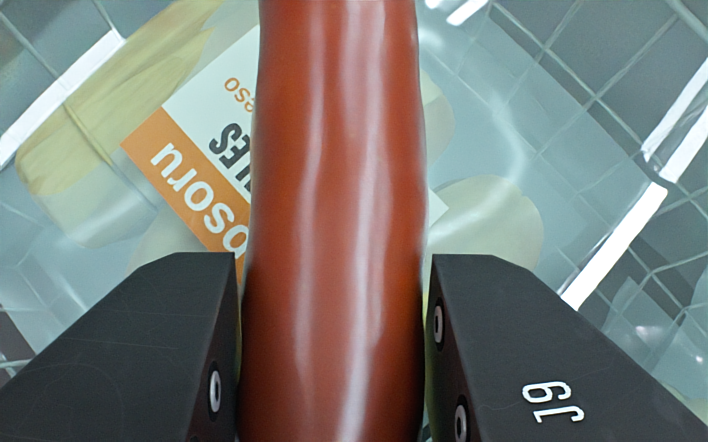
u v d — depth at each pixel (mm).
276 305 89
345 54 95
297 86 95
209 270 91
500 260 97
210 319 80
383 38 98
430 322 98
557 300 86
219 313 82
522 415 64
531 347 76
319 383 83
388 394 85
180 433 60
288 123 94
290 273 89
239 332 100
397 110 97
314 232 89
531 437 61
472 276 92
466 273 93
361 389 83
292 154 93
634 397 67
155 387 66
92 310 80
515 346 76
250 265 95
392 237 91
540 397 67
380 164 92
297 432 82
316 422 82
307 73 95
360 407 83
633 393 67
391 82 97
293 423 82
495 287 89
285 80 96
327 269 88
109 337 74
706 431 60
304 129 93
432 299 97
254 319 91
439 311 88
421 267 98
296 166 92
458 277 92
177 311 81
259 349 88
